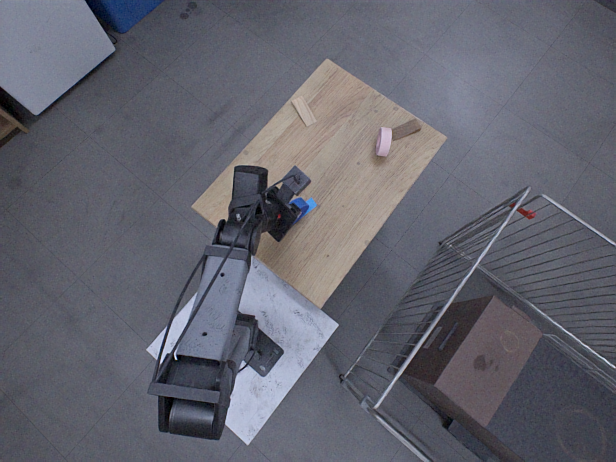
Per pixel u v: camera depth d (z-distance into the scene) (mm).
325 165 976
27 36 1444
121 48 1848
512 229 1630
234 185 643
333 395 1430
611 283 1574
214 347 491
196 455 1365
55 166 1667
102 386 1422
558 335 1510
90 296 1513
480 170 1706
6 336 1465
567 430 1000
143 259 1560
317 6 1946
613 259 1603
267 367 861
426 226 1626
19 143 1694
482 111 1792
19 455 1353
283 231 764
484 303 1112
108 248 1569
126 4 1774
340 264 904
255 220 659
